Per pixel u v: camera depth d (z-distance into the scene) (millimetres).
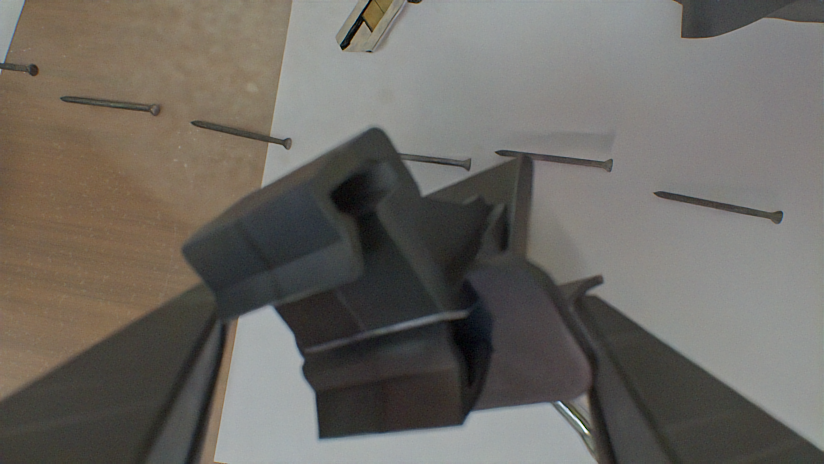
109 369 79
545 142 261
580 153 258
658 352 93
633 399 83
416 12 277
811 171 248
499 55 270
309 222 76
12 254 275
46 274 272
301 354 117
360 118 271
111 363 80
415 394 88
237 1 288
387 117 270
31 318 269
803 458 74
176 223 271
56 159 282
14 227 278
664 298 244
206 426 91
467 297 90
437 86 270
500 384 97
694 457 72
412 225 92
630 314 245
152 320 90
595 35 267
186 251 91
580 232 252
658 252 248
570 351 87
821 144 249
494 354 94
